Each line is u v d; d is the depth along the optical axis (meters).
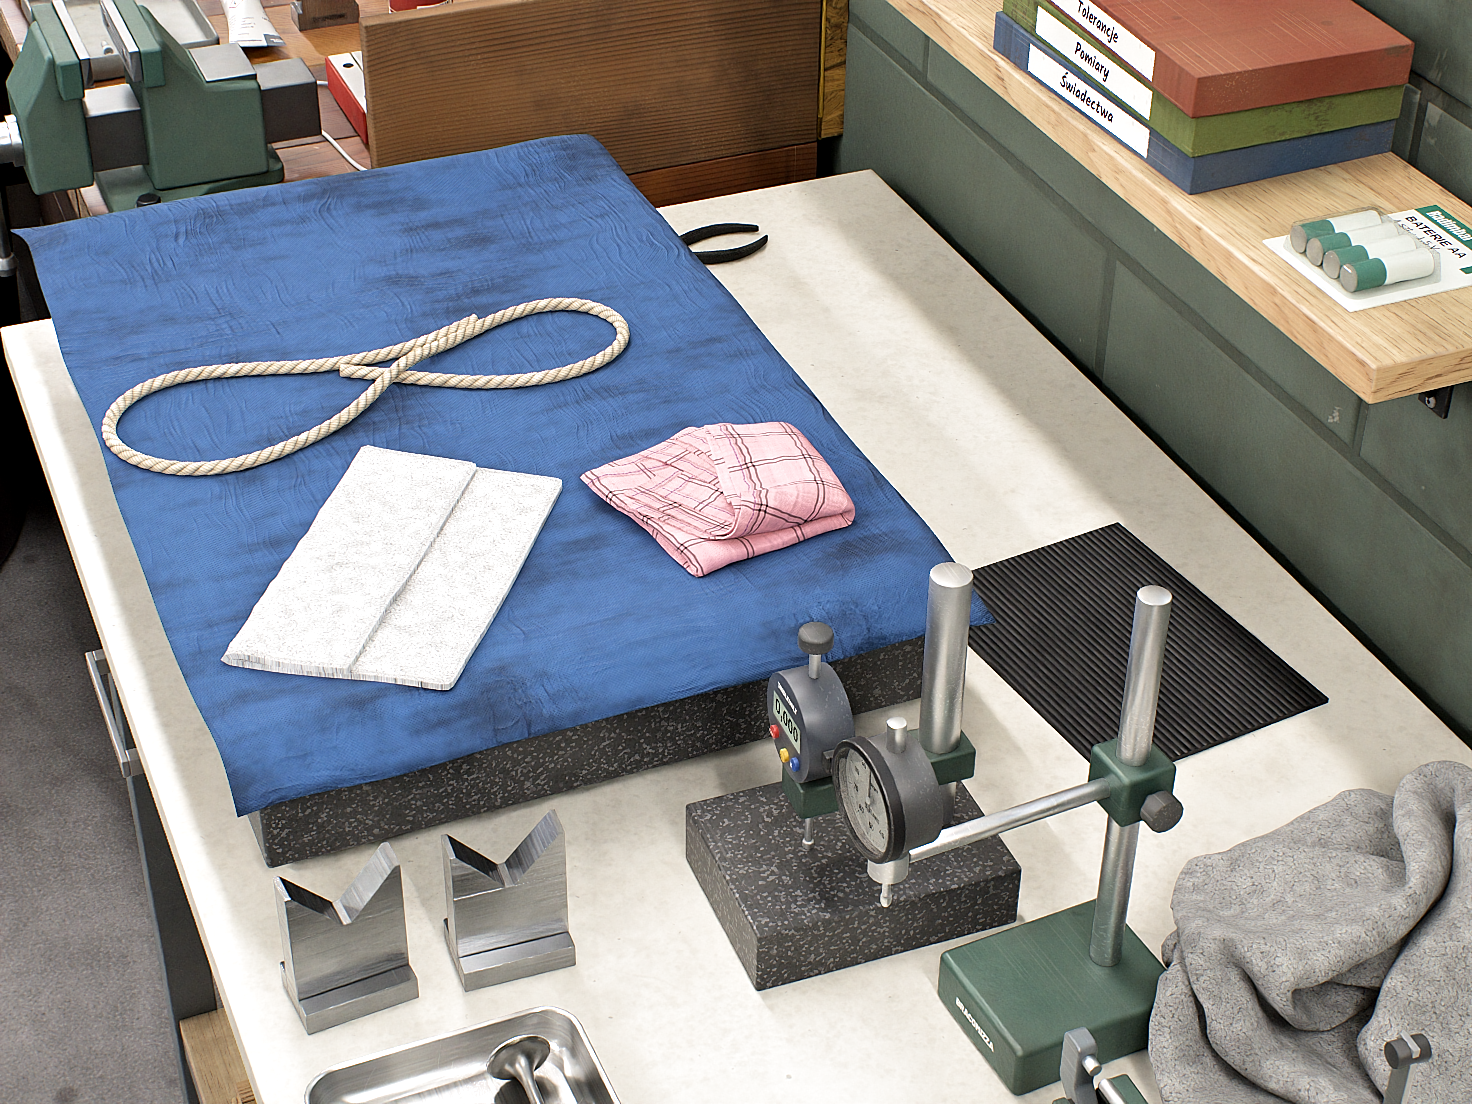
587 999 1.238
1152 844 1.339
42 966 2.500
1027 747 1.407
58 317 1.617
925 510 1.607
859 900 1.243
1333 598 1.552
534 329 1.613
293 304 1.636
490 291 1.654
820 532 1.413
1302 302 1.212
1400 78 1.310
